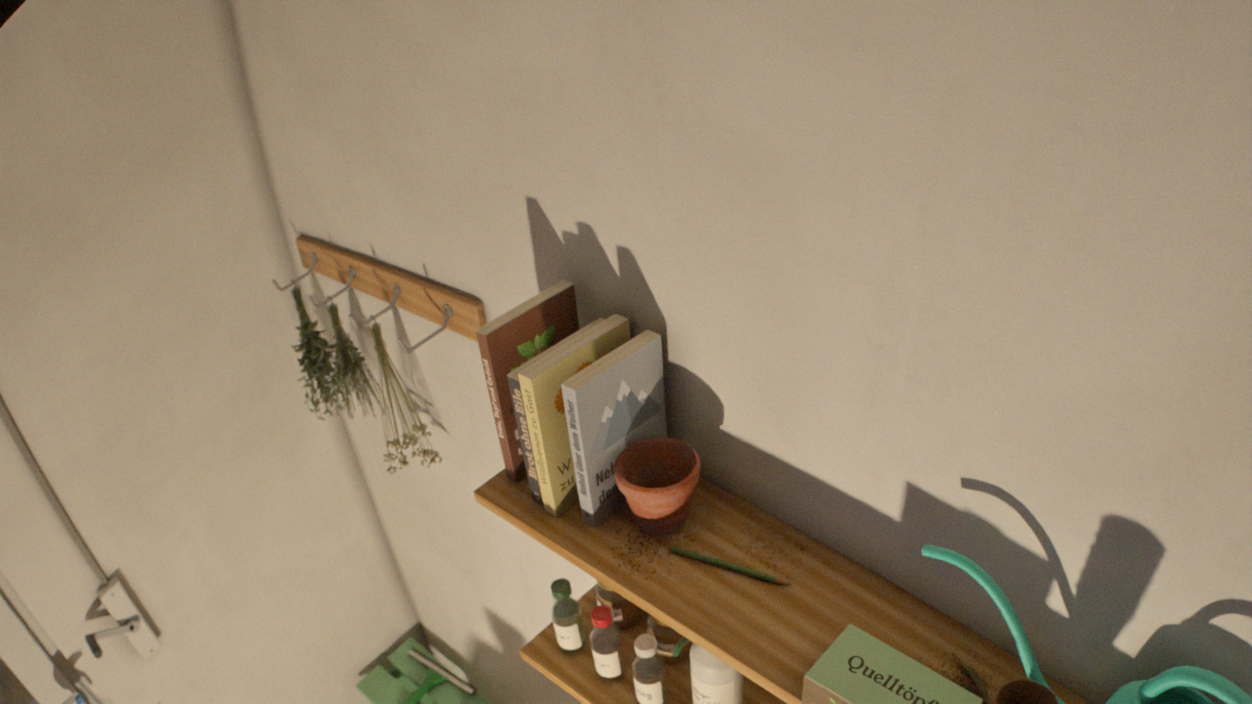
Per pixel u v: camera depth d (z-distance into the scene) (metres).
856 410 0.883
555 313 0.996
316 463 1.822
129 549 1.492
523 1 0.714
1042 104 0.528
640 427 1.034
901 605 1.012
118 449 1.353
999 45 0.510
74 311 1.110
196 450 1.522
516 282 1.082
